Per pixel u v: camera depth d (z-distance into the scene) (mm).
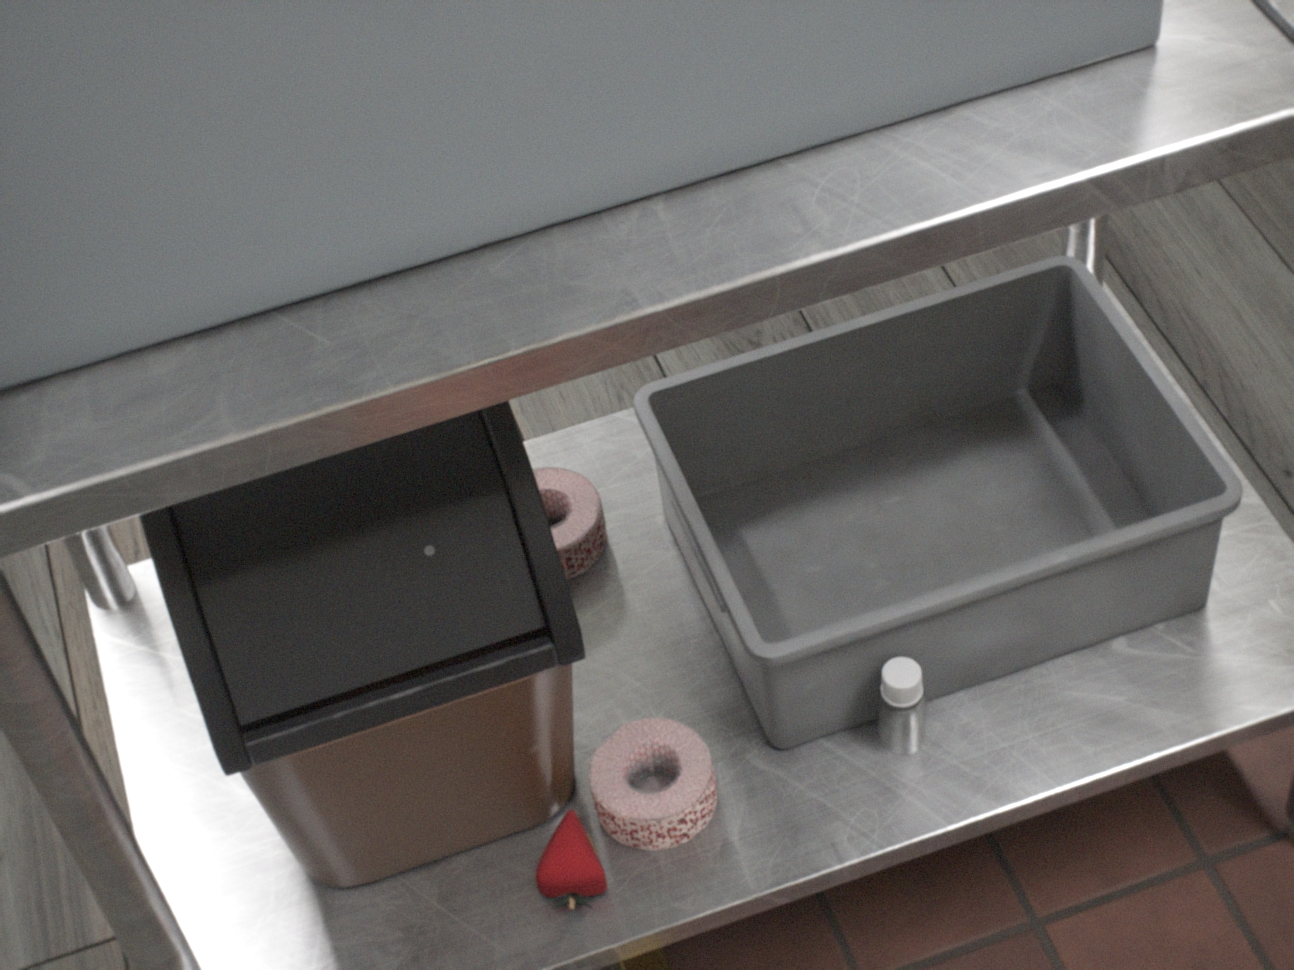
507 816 1638
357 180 1102
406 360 1113
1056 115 1187
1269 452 2159
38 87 1006
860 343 1804
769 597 1788
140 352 1137
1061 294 1839
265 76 1041
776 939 1859
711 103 1141
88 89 1015
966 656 1677
